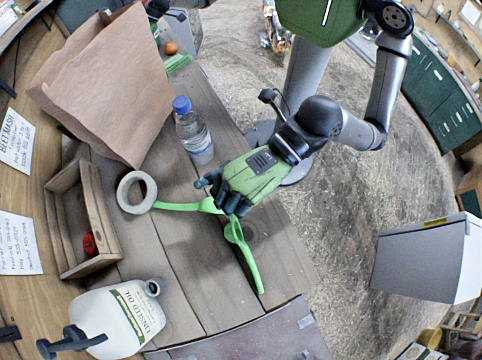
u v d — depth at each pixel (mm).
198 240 462
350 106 1591
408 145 1458
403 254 891
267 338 482
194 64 624
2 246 198
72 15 567
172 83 602
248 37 1924
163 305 420
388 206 1319
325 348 452
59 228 431
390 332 1001
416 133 1494
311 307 1167
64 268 376
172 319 409
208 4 592
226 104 1635
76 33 246
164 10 406
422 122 1534
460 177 1312
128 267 449
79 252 451
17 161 317
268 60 1783
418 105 1446
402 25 208
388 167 1409
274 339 479
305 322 486
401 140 1476
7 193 261
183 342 428
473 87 659
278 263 438
